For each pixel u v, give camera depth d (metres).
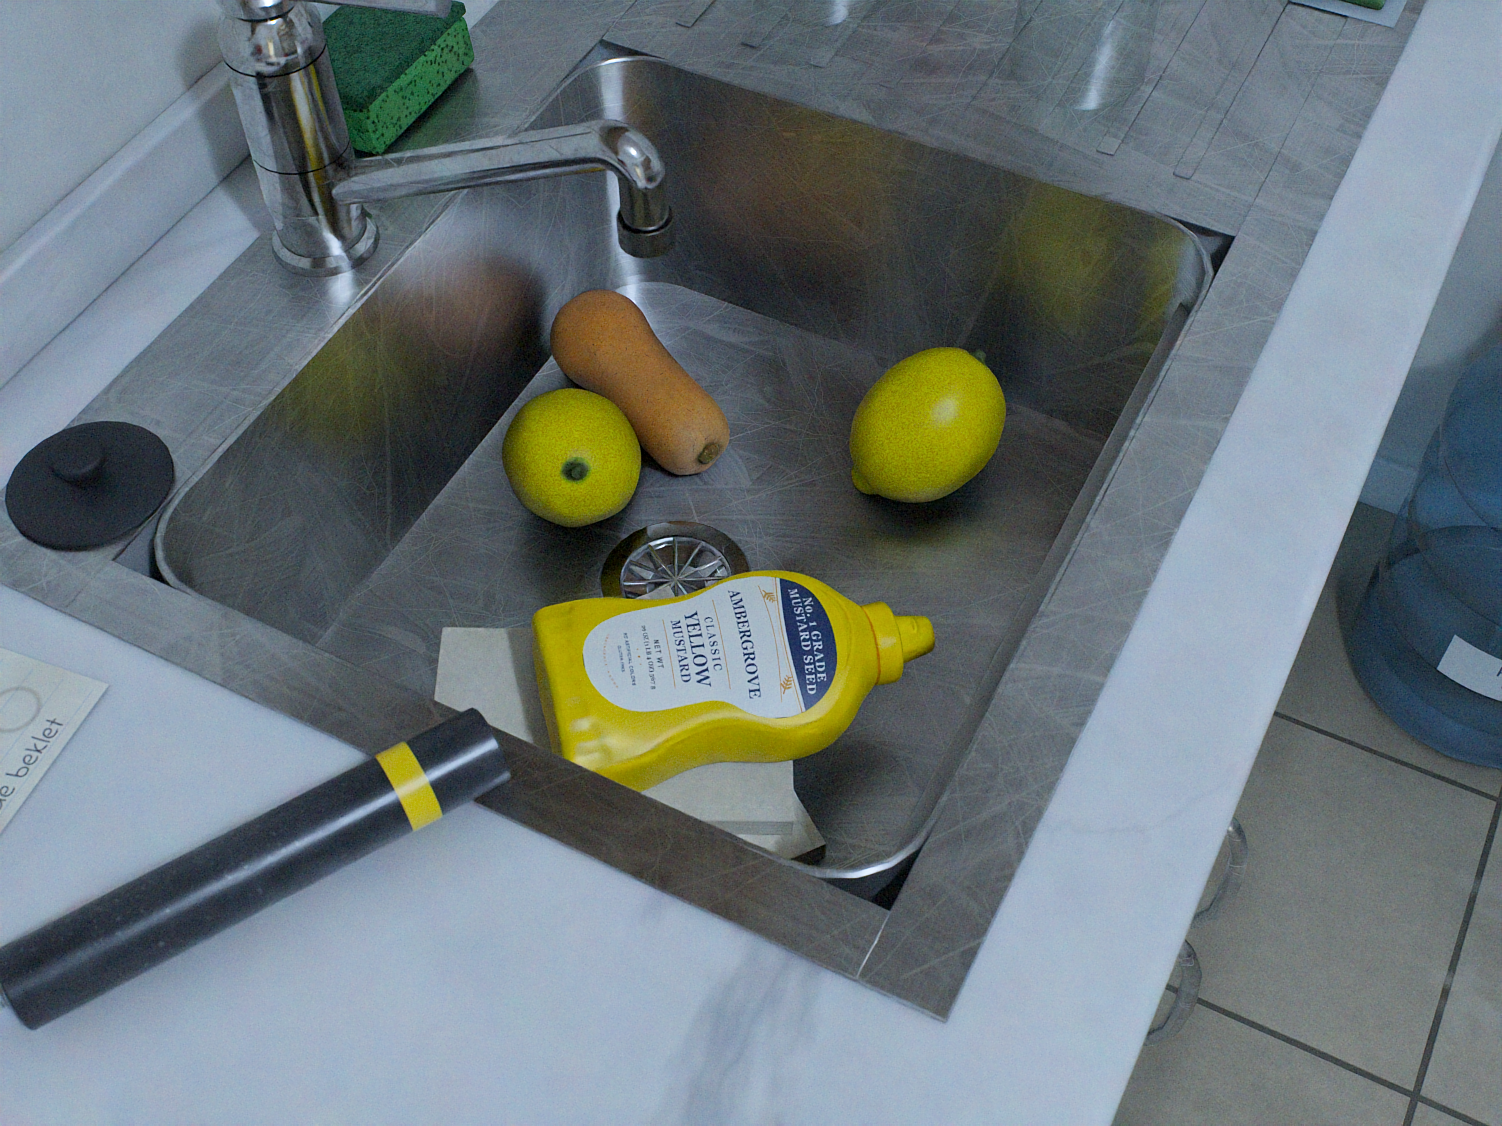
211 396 0.812
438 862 0.665
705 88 0.967
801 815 0.845
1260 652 0.722
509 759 0.689
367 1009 0.629
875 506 0.986
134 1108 0.607
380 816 0.645
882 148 0.939
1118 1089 0.611
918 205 0.956
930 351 0.949
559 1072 0.614
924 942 0.640
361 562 0.943
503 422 1.026
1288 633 0.728
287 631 0.900
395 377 0.906
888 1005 0.628
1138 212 0.890
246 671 0.716
